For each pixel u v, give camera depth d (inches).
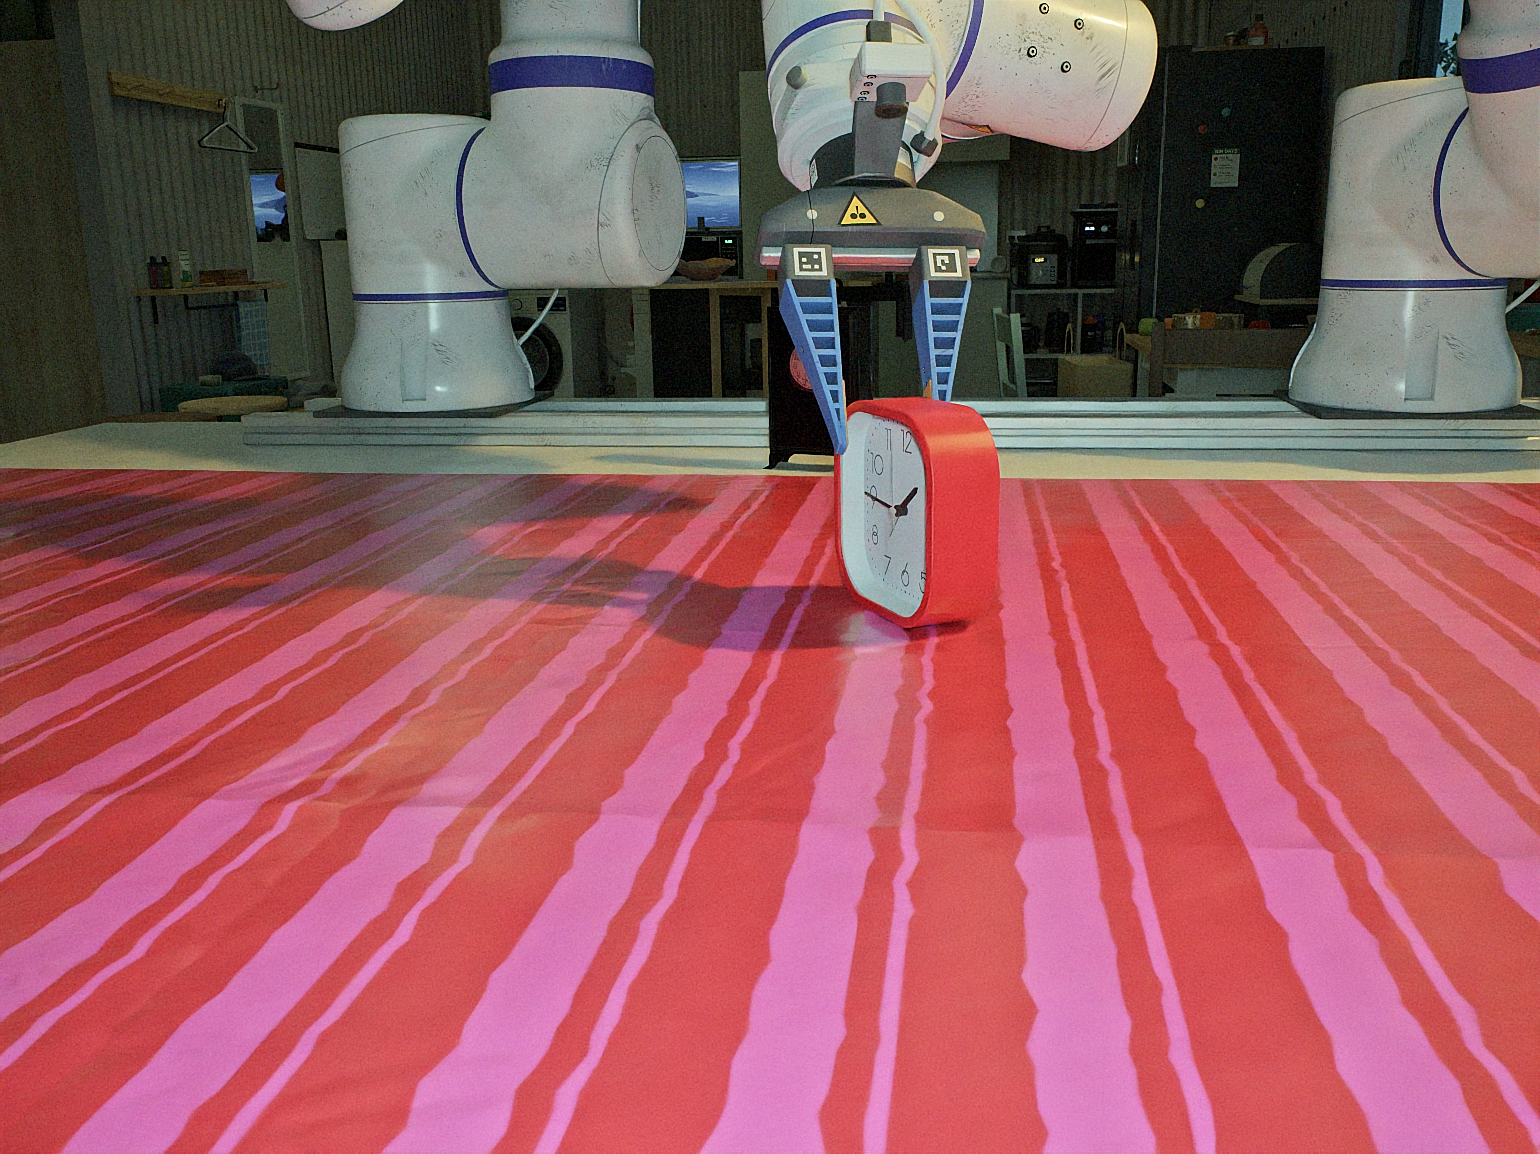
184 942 14.57
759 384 255.72
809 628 26.11
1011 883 15.56
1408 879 15.39
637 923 14.82
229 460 49.18
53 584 30.76
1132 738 20.05
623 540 34.06
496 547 33.71
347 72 253.58
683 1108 11.62
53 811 17.94
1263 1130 11.20
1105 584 29.04
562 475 44.36
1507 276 43.72
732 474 44.16
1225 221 196.97
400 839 16.94
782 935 14.51
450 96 304.31
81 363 196.18
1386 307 45.86
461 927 14.81
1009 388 155.33
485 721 21.23
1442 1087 11.72
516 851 16.61
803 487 41.35
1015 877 15.69
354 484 43.37
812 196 27.93
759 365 257.04
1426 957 13.83
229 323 214.95
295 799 18.12
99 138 181.92
